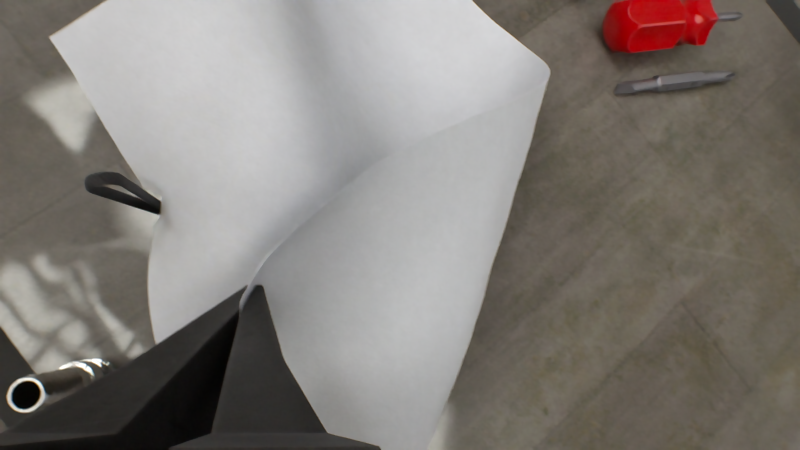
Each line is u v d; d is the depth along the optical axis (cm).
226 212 15.8
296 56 17.1
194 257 15.9
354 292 15.9
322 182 16.8
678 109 27.3
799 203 27.7
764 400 25.1
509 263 23.9
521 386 22.9
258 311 10.9
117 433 7.0
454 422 22.1
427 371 17.4
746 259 26.4
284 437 6.3
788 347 25.9
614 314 24.4
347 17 23.0
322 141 17.3
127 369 8.6
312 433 7.0
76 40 15.9
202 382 9.5
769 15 29.8
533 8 26.7
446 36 25.1
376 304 16.2
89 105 21.6
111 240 20.8
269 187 15.8
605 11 27.5
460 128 15.0
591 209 25.2
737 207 26.9
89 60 16.1
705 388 24.6
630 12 24.7
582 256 24.6
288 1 17.5
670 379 24.4
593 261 24.7
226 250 15.9
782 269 26.7
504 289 23.6
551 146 25.4
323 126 17.6
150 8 15.2
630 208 25.6
